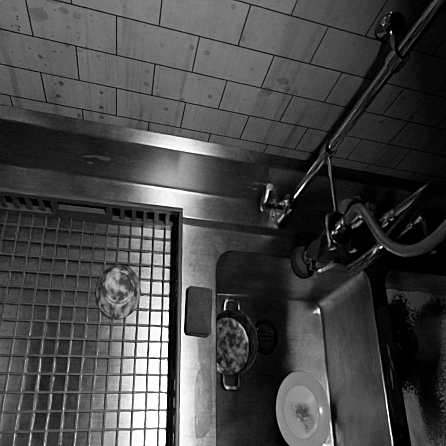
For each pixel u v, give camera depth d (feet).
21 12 2.099
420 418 3.783
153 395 2.829
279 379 4.066
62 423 2.617
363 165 3.302
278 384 4.045
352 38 2.249
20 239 2.917
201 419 2.861
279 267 3.703
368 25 2.178
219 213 3.422
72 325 2.808
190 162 3.071
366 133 2.954
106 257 3.084
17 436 2.525
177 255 2.944
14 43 2.263
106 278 2.894
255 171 3.181
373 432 3.435
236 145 3.066
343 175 3.296
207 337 3.082
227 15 2.121
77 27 2.177
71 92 2.586
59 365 2.732
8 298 2.791
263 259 3.549
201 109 2.727
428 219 3.895
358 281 3.810
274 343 4.182
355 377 3.751
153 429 2.718
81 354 2.794
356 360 3.760
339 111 2.752
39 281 2.887
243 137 2.984
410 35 1.945
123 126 2.871
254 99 2.650
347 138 3.002
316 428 3.979
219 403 3.821
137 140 2.874
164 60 2.371
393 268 3.811
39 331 2.772
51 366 2.716
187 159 3.038
